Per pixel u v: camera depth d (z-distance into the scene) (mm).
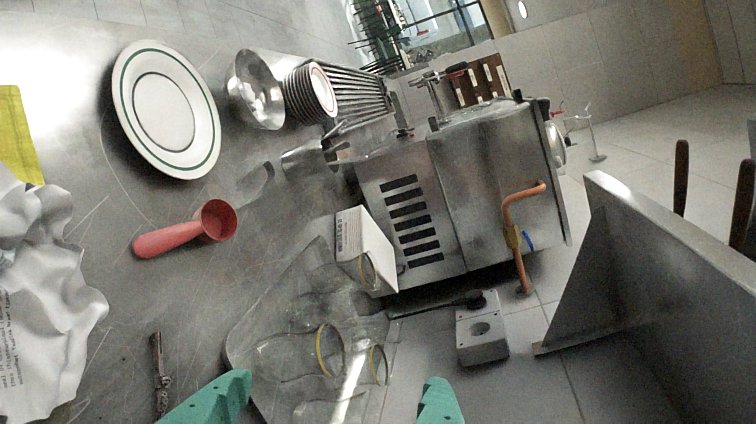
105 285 234
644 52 1871
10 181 179
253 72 506
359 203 867
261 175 499
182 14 1800
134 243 268
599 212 490
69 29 247
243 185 429
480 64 2071
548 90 2048
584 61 1963
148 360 248
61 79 235
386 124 1493
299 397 413
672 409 351
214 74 451
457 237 794
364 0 7407
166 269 297
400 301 928
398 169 781
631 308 458
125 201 275
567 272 757
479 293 679
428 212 792
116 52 297
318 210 642
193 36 424
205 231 328
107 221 252
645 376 420
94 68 269
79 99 249
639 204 382
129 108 285
